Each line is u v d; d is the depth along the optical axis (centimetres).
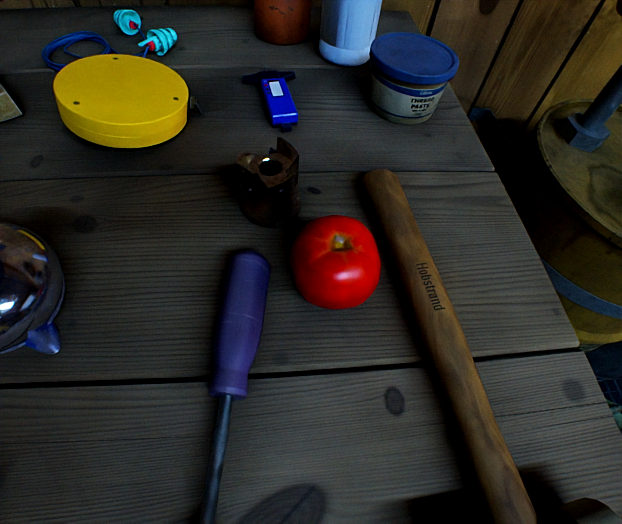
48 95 38.0
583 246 46.0
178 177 32.2
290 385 22.8
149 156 33.5
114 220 29.1
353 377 23.3
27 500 18.3
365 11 38.5
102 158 33.0
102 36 45.8
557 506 18.1
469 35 60.0
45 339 22.0
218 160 33.6
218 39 46.6
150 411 21.4
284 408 22.0
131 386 22.1
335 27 40.3
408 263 25.6
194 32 47.4
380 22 52.4
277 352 24.0
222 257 27.8
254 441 20.9
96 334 23.8
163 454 20.1
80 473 19.2
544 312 26.8
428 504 19.5
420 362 24.7
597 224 42.7
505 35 60.6
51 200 29.9
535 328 26.0
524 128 78.6
